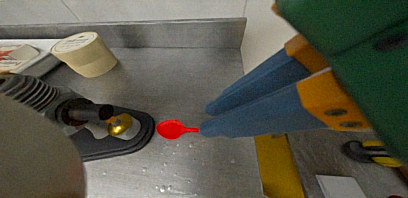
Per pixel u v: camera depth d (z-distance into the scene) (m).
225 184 0.151
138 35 0.347
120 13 0.365
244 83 0.082
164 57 0.339
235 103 0.099
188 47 0.361
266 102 0.055
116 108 0.222
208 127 0.099
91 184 0.162
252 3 0.302
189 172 0.162
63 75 0.322
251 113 0.060
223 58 0.315
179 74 0.289
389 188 0.545
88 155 0.175
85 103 0.143
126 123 0.169
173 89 0.259
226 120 0.078
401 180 0.559
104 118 0.131
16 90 0.100
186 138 0.191
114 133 0.161
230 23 0.287
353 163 0.613
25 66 0.285
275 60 0.064
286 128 0.053
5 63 0.304
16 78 0.103
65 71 0.333
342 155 0.638
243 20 0.278
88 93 0.272
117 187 0.157
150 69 0.310
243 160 0.166
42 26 0.363
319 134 0.712
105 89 0.276
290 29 0.342
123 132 0.163
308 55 0.054
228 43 0.332
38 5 0.377
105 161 0.179
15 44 0.375
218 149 0.177
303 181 0.583
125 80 0.290
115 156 0.179
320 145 0.675
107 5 0.351
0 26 0.390
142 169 0.168
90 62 0.279
